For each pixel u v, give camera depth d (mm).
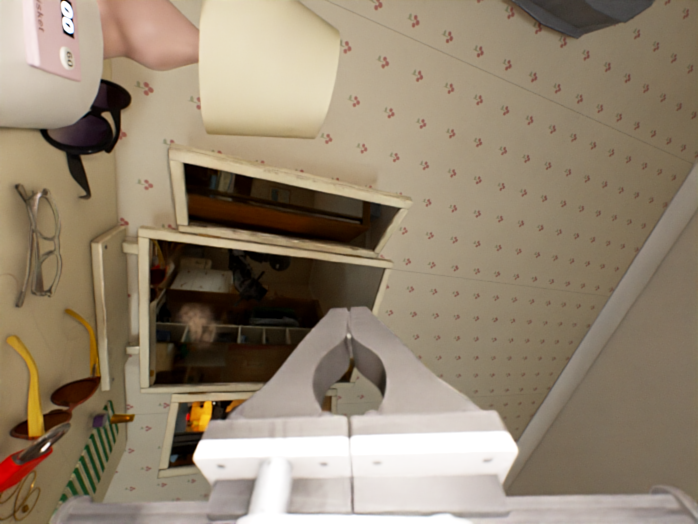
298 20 363
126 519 81
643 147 882
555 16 627
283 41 354
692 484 928
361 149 658
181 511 81
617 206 956
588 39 697
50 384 420
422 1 573
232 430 81
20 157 316
